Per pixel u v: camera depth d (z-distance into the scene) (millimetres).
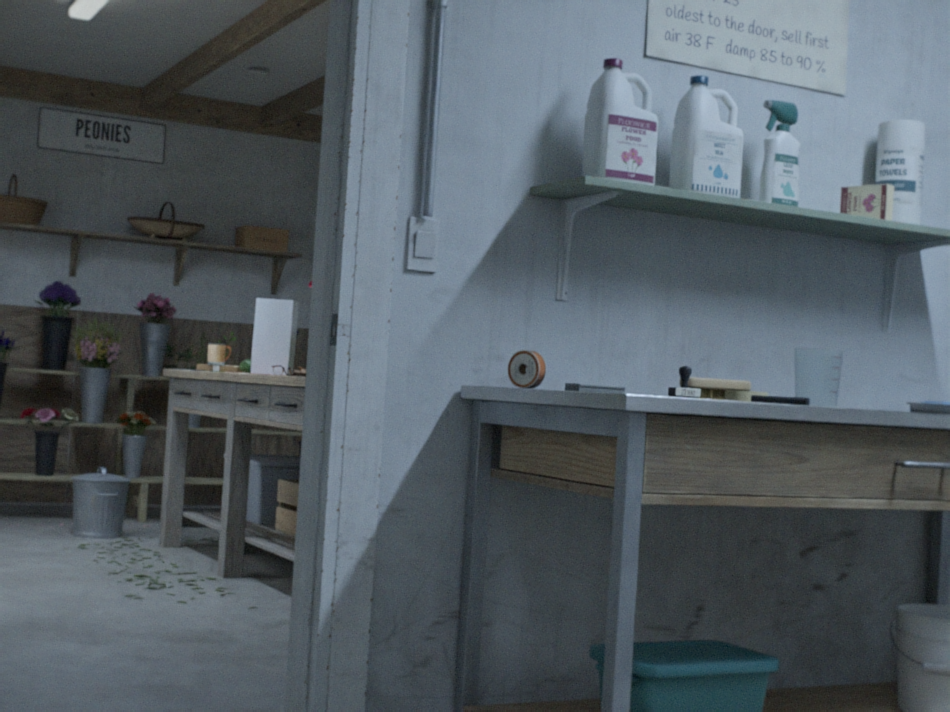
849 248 3564
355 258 2923
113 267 8790
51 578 5702
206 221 9065
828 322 3533
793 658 3487
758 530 3434
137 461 8057
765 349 3440
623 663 2487
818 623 3524
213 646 4489
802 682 3501
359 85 2923
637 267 3264
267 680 4036
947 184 3721
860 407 3584
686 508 3333
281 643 4611
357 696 2930
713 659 2858
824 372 3208
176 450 6940
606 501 3228
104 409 8763
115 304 8797
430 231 3005
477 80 3066
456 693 3024
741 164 3200
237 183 9160
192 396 6630
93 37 7566
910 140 3474
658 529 3296
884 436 2774
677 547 3321
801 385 3233
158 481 8035
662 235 3296
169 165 8951
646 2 3271
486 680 3085
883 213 3322
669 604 3312
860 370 3583
